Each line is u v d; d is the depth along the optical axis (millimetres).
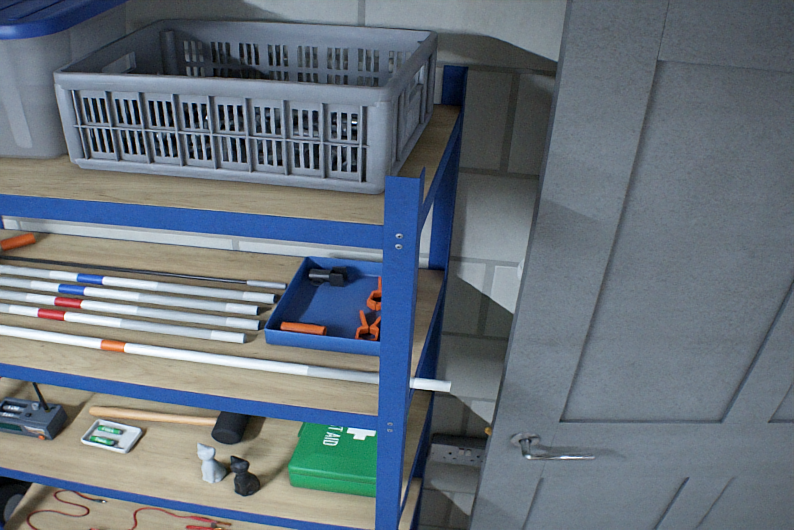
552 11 1117
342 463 1450
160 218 949
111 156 1002
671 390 1422
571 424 1480
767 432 1494
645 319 1296
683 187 1109
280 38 1135
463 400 1754
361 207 944
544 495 1681
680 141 1056
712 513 1739
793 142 1045
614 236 1177
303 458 1458
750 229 1157
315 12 1177
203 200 953
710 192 1113
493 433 1504
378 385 1212
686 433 1497
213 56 1257
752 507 1722
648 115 1030
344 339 1253
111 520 1814
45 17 902
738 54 945
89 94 939
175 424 1622
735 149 1060
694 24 921
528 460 1567
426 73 1064
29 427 1539
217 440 1567
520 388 1408
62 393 1688
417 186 859
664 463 1570
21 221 1585
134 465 1514
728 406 1453
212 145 954
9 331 1273
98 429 1582
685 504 1688
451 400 1760
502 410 1454
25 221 1583
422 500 2072
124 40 1054
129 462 1521
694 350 1345
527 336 1315
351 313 1366
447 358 1666
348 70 1154
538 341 1323
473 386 1715
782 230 1155
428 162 1058
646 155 1075
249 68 1180
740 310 1275
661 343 1335
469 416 1791
